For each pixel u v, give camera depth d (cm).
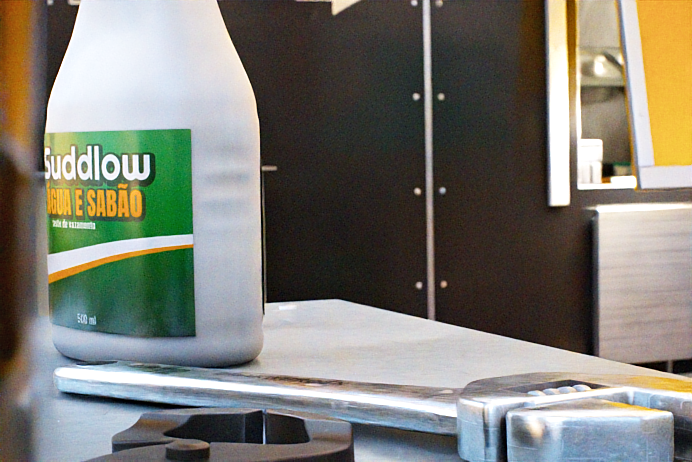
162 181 49.2
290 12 252.3
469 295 266.7
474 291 267.0
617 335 275.2
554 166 270.6
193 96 49.3
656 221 277.0
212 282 49.7
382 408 37.8
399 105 260.2
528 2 268.1
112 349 50.7
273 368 50.6
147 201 49.4
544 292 272.1
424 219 262.9
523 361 51.0
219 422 33.8
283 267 254.1
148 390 43.1
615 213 273.8
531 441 33.0
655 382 36.2
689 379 46.5
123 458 30.6
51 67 238.5
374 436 38.8
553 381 37.1
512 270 269.5
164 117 49.2
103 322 50.8
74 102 51.5
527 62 268.6
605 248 273.4
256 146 51.0
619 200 276.7
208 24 50.7
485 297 267.9
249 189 50.6
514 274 269.7
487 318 268.2
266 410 33.8
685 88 259.4
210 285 49.7
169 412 33.9
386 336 58.1
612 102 511.8
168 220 49.3
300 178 254.4
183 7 50.4
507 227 268.7
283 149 253.1
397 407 37.4
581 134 508.1
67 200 51.9
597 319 274.2
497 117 267.0
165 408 43.3
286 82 252.7
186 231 49.3
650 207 276.5
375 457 36.3
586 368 49.2
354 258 258.6
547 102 270.4
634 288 276.0
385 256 260.6
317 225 255.9
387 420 37.7
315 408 39.3
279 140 252.8
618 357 275.5
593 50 500.0
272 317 64.9
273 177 252.7
